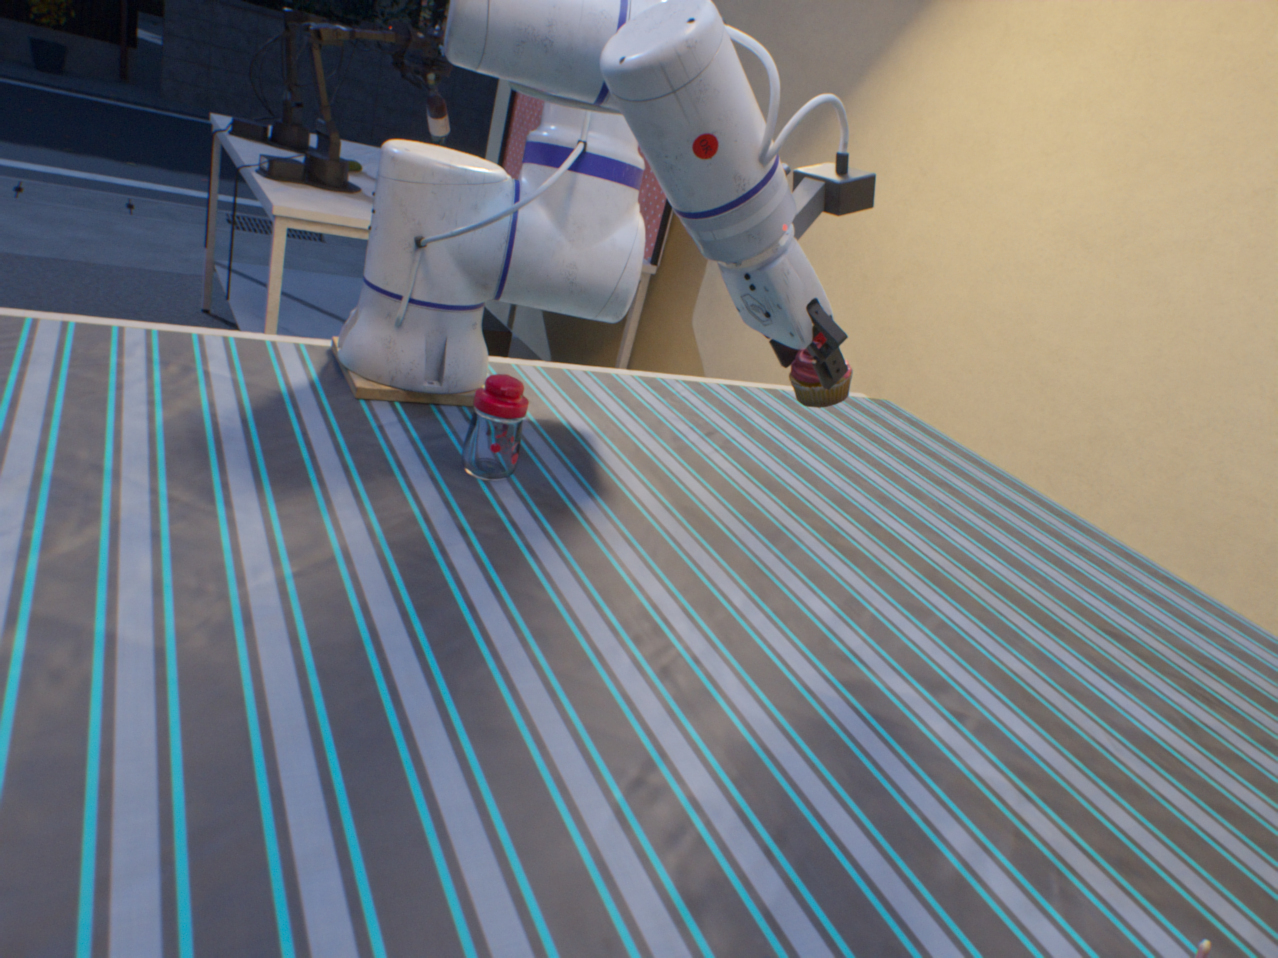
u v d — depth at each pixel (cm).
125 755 54.5
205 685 61.5
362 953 47.0
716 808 63.7
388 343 113.4
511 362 143.0
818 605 95.3
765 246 76.9
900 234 221.7
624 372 154.1
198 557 74.4
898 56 223.0
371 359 113.7
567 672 73.4
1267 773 88.2
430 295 112.2
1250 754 90.7
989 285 199.6
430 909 50.4
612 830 59.3
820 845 63.1
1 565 67.1
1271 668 111.7
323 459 95.8
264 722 59.8
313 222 242.7
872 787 70.3
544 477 106.3
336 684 64.9
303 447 97.1
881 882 61.4
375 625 72.3
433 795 58.0
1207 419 160.4
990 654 95.5
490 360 141.1
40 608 64.0
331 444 99.5
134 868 48.0
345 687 64.9
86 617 64.4
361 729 61.6
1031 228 190.9
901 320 221.1
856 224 234.5
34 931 43.7
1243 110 156.0
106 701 57.9
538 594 82.9
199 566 73.3
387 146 108.6
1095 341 178.4
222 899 47.7
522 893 53.0
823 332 83.0
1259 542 153.0
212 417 97.8
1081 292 181.1
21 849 47.3
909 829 67.0
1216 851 74.5
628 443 123.5
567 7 73.5
